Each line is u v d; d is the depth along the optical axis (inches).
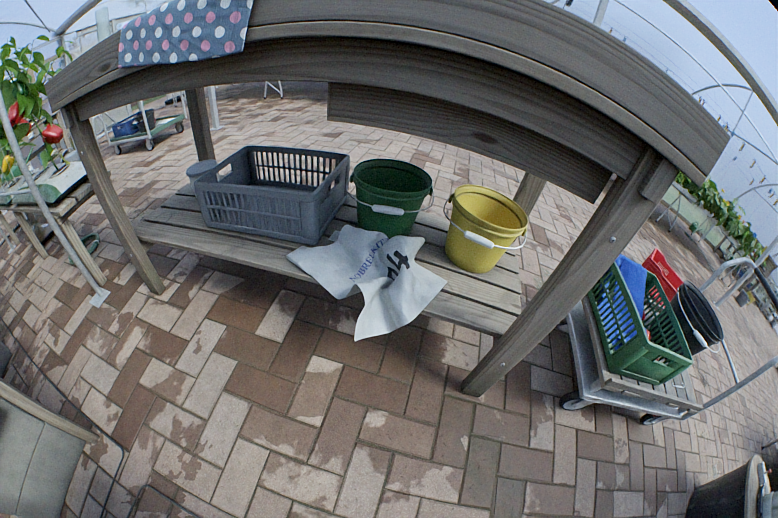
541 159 13.32
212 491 24.80
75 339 30.34
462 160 78.47
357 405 32.70
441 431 32.12
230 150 68.12
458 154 81.39
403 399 33.79
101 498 20.33
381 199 26.35
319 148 70.85
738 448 32.62
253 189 24.97
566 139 10.55
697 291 26.19
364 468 28.85
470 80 9.88
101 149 79.49
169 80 11.10
